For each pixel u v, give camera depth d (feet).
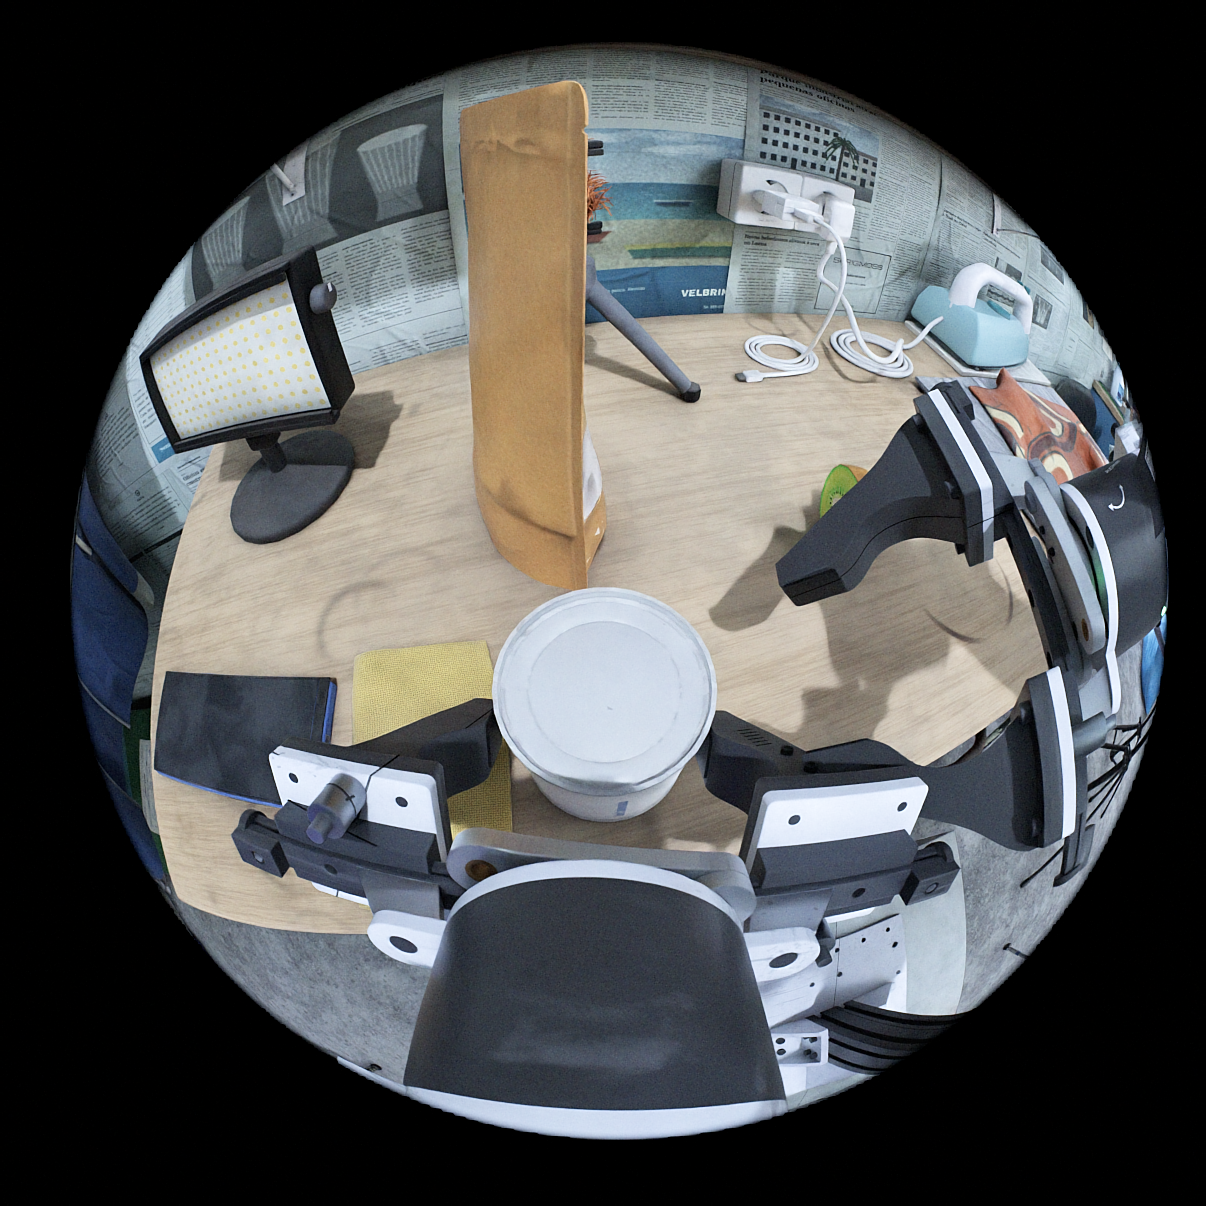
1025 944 1.974
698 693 0.532
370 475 1.050
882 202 1.158
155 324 0.701
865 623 0.866
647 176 1.045
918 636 0.852
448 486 1.027
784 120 0.867
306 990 2.023
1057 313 1.613
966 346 1.390
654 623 0.579
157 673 0.739
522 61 0.549
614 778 0.480
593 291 0.960
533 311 0.450
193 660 0.769
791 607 0.882
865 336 1.494
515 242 0.415
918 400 0.428
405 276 1.115
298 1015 1.783
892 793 0.309
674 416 1.171
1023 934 2.094
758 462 1.090
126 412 0.872
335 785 0.278
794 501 1.028
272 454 0.922
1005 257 1.317
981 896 2.515
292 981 2.033
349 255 0.983
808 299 1.536
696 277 1.388
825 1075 0.817
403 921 0.228
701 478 1.053
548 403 0.535
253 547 0.933
